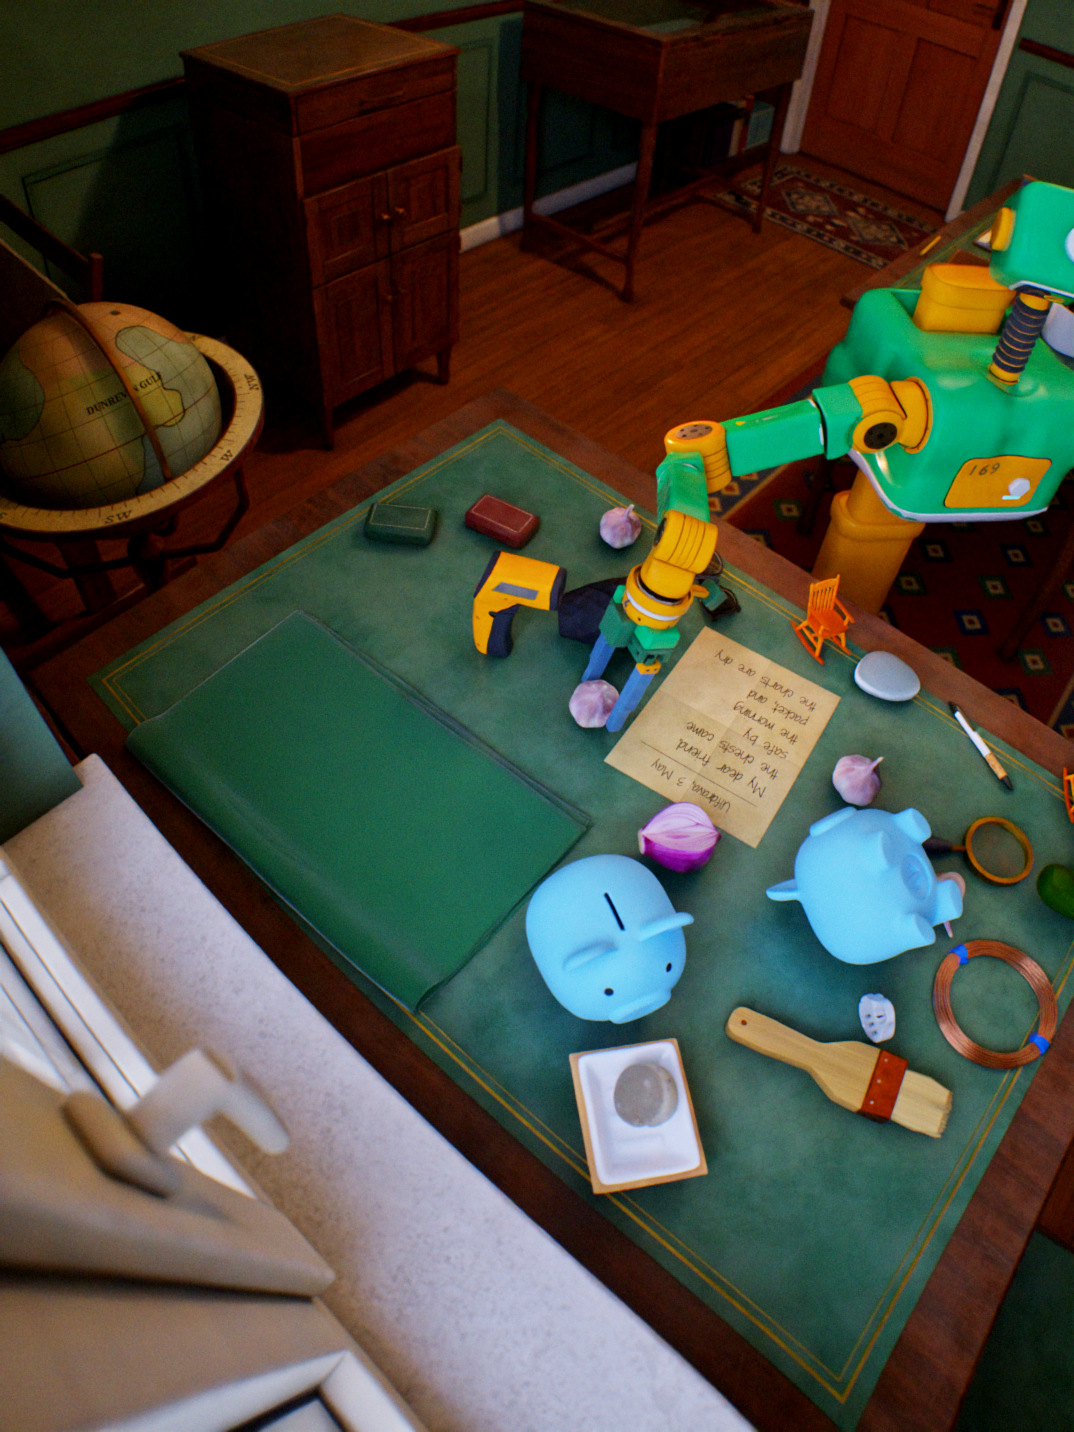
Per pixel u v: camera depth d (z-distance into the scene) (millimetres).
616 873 790
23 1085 222
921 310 1184
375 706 1031
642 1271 657
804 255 3823
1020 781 1027
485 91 3217
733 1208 696
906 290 1236
